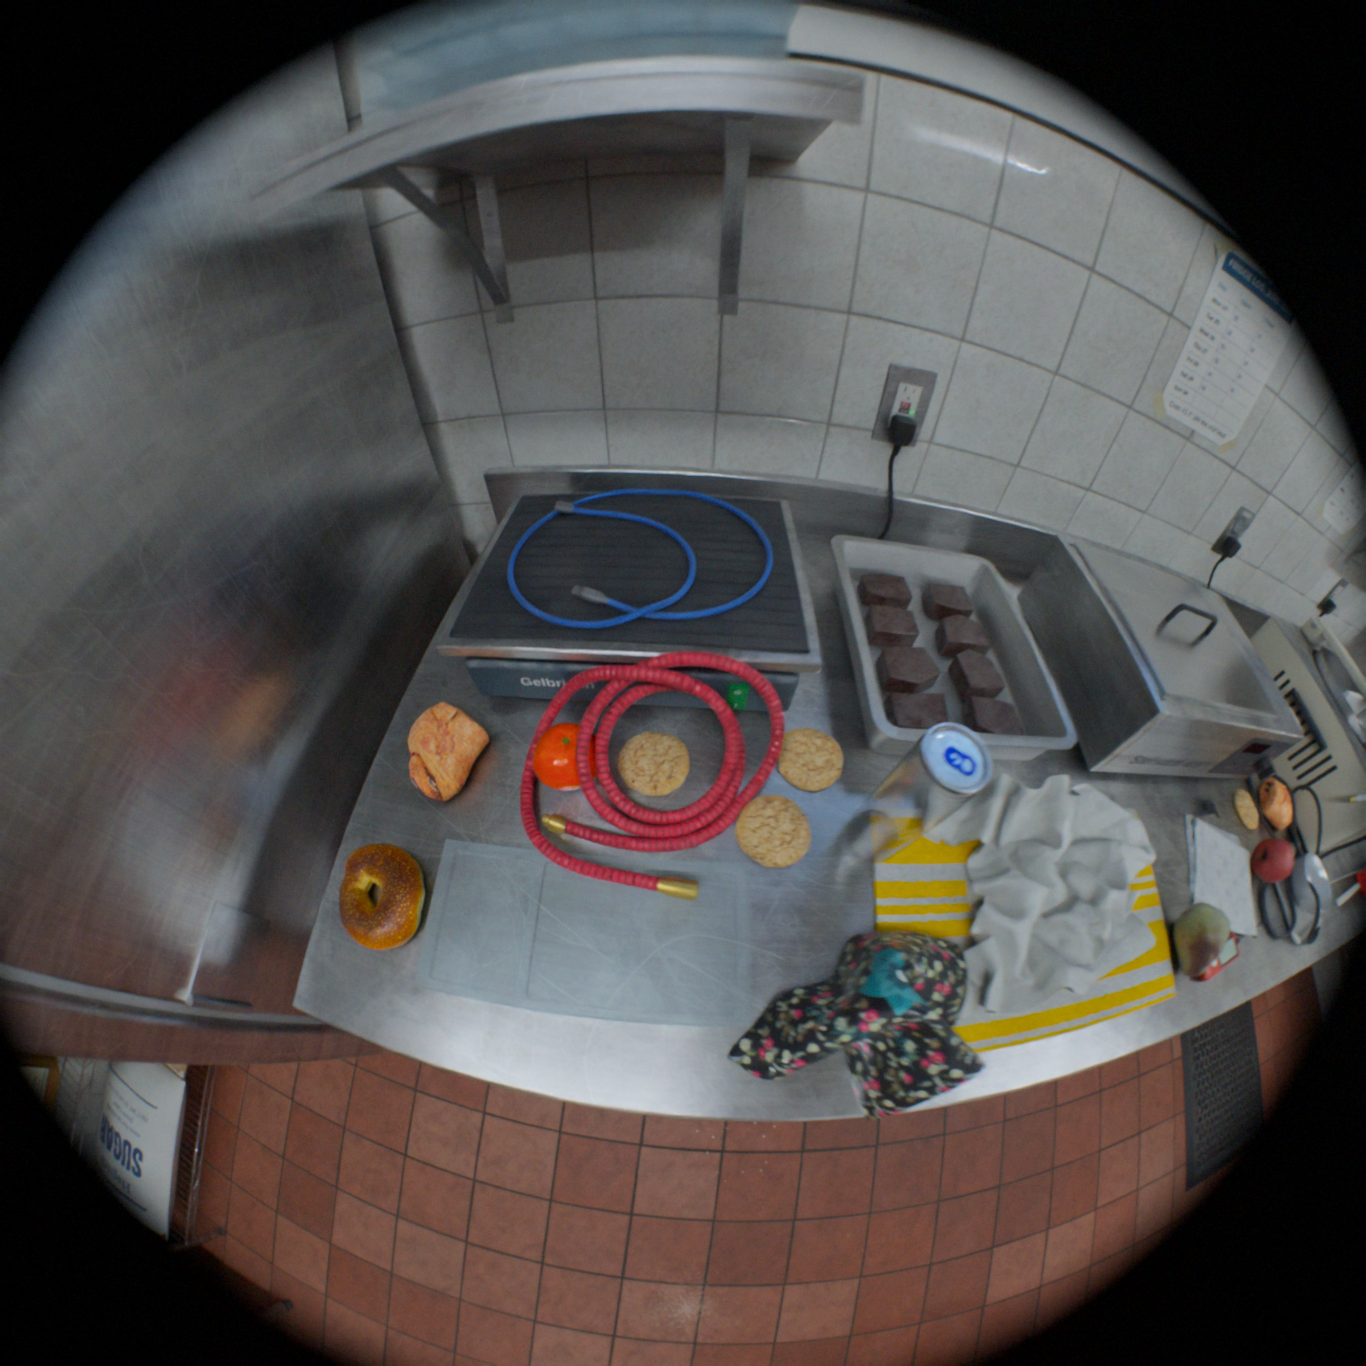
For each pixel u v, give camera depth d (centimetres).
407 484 53.6
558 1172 76.7
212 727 28.9
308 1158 68.1
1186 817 37.1
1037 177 20.2
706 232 35.6
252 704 33.6
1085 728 42.7
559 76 10.8
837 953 34.3
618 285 41.7
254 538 31.3
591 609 42.0
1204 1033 68.7
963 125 18.6
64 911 13.3
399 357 44.6
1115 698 37.8
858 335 43.0
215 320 19.4
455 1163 75.5
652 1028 31.3
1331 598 39.1
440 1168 74.2
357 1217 60.3
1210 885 30.7
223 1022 25.7
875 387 48.1
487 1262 58.5
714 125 18.9
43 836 12.8
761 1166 77.4
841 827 41.1
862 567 59.8
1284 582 44.2
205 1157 57.8
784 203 31.5
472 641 40.6
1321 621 31.9
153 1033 17.8
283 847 37.5
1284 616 50.1
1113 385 36.3
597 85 11.4
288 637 37.7
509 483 64.4
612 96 12.0
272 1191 58.3
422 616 62.7
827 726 47.7
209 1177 53.9
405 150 13.4
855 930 35.4
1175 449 38.6
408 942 34.7
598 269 40.1
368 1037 29.2
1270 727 28.4
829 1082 28.0
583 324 46.1
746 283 40.2
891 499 58.0
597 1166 78.3
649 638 39.8
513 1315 48.8
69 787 15.2
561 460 63.0
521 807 40.8
